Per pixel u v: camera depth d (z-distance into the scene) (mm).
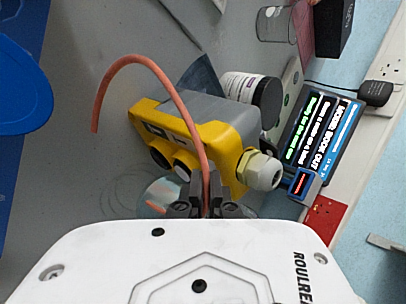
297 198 377
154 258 58
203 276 56
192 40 228
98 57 168
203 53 248
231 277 57
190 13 216
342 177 501
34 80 71
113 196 228
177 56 223
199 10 222
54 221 190
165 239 65
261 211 647
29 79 70
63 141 172
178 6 203
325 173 466
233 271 58
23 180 161
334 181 508
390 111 459
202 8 224
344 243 536
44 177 171
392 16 527
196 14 222
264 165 157
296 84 443
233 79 274
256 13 294
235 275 57
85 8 151
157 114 179
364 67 547
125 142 215
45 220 184
